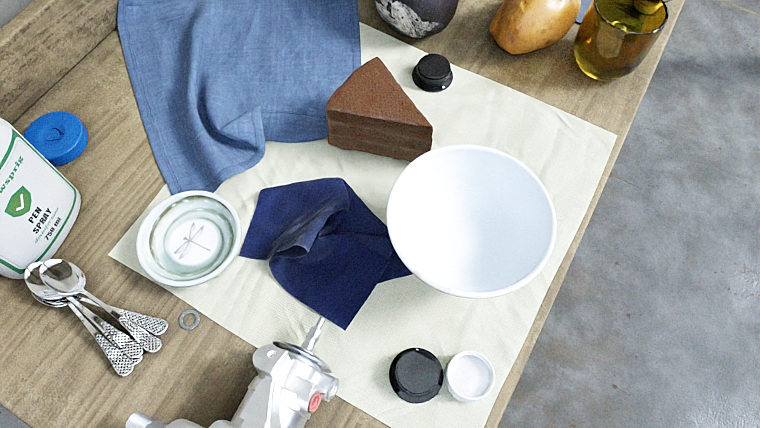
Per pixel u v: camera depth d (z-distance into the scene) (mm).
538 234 450
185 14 643
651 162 1599
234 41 625
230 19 641
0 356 462
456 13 653
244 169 540
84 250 507
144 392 451
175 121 573
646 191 1555
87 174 544
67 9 562
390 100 505
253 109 569
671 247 1477
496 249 477
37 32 544
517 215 476
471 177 488
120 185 539
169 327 476
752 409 1289
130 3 631
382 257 500
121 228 518
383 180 546
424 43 630
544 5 566
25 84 559
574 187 546
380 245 503
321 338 473
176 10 646
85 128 562
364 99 505
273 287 494
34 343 468
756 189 1564
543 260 420
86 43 604
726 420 1277
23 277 488
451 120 581
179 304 486
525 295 494
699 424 1272
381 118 497
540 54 626
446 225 490
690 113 1684
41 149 537
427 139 508
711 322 1384
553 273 504
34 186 453
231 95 588
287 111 579
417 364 446
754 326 1381
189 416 443
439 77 583
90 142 562
